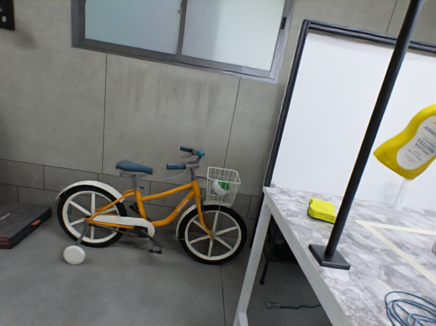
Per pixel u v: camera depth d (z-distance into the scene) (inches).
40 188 69.57
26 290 45.44
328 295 15.36
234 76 62.45
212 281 55.77
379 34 28.46
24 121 64.37
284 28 59.70
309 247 19.45
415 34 60.67
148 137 66.39
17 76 61.18
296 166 33.74
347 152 33.28
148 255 60.87
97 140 66.28
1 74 60.95
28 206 67.78
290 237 22.49
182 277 55.42
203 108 64.54
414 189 35.01
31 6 56.93
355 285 16.10
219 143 67.35
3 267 49.74
